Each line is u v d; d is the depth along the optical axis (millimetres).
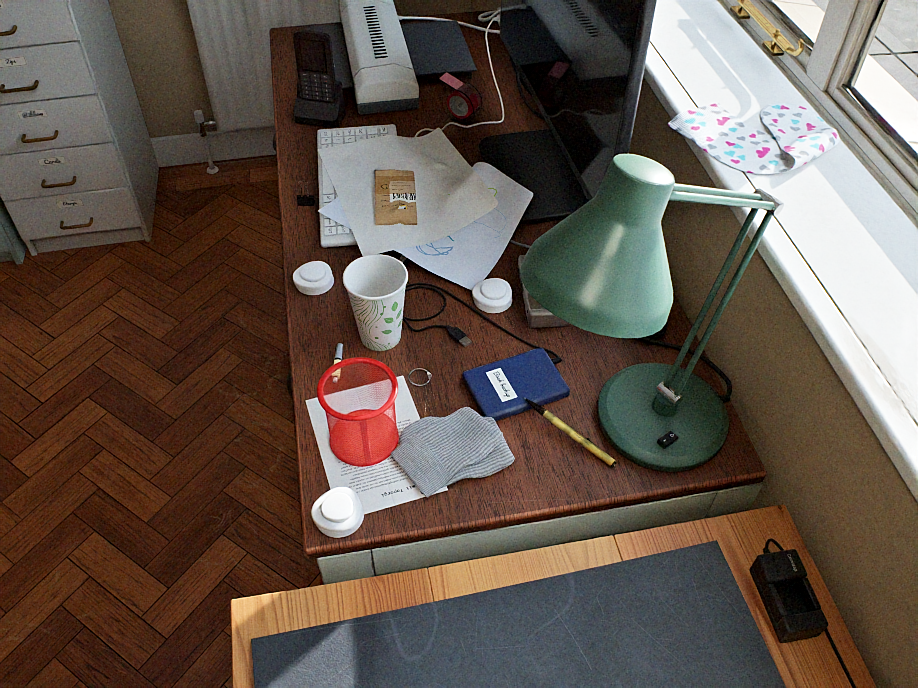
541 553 862
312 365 1033
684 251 1134
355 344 1058
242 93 2353
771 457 965
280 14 2201
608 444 958
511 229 1201
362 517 882
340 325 1080
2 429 1856
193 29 2186
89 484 1762
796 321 871
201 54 2242
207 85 2316
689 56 1116
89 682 1475
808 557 862
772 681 767
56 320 2092
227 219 2373
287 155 1336
